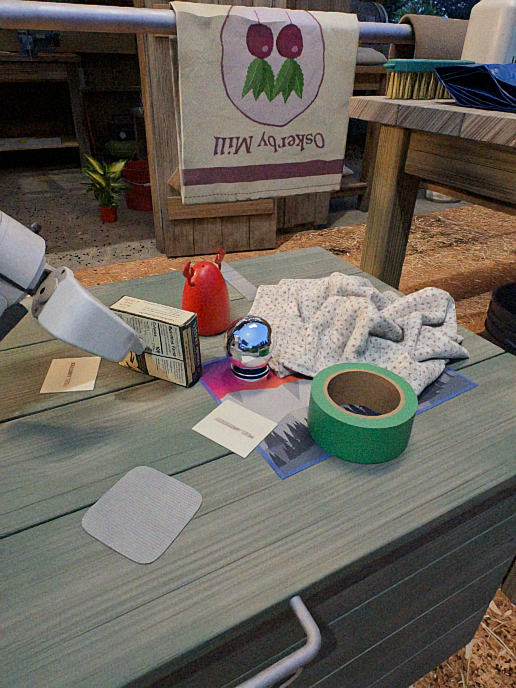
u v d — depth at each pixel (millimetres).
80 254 2463
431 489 441
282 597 351
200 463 465
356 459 464
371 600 506
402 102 844
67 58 3694
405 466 465
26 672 305
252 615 340
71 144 4049
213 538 392
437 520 420
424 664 749
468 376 599
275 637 434
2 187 3602
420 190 3794
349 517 413
